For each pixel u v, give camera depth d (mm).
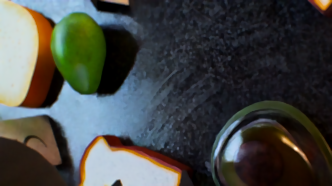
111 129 556
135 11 545
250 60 493
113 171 526
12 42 589
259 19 489
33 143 568
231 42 501
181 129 522
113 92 555
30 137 568
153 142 535
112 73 556
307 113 470
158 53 533
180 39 523
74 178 575
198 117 514
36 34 566
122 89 551
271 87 484
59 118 585
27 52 572
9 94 584
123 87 550
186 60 520
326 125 463
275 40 483
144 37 540
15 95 578
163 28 531
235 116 481
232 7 501
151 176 508
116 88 554
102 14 562
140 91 542
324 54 464
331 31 462
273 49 483
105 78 560
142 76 541
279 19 481
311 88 469
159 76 533
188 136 518
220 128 504
